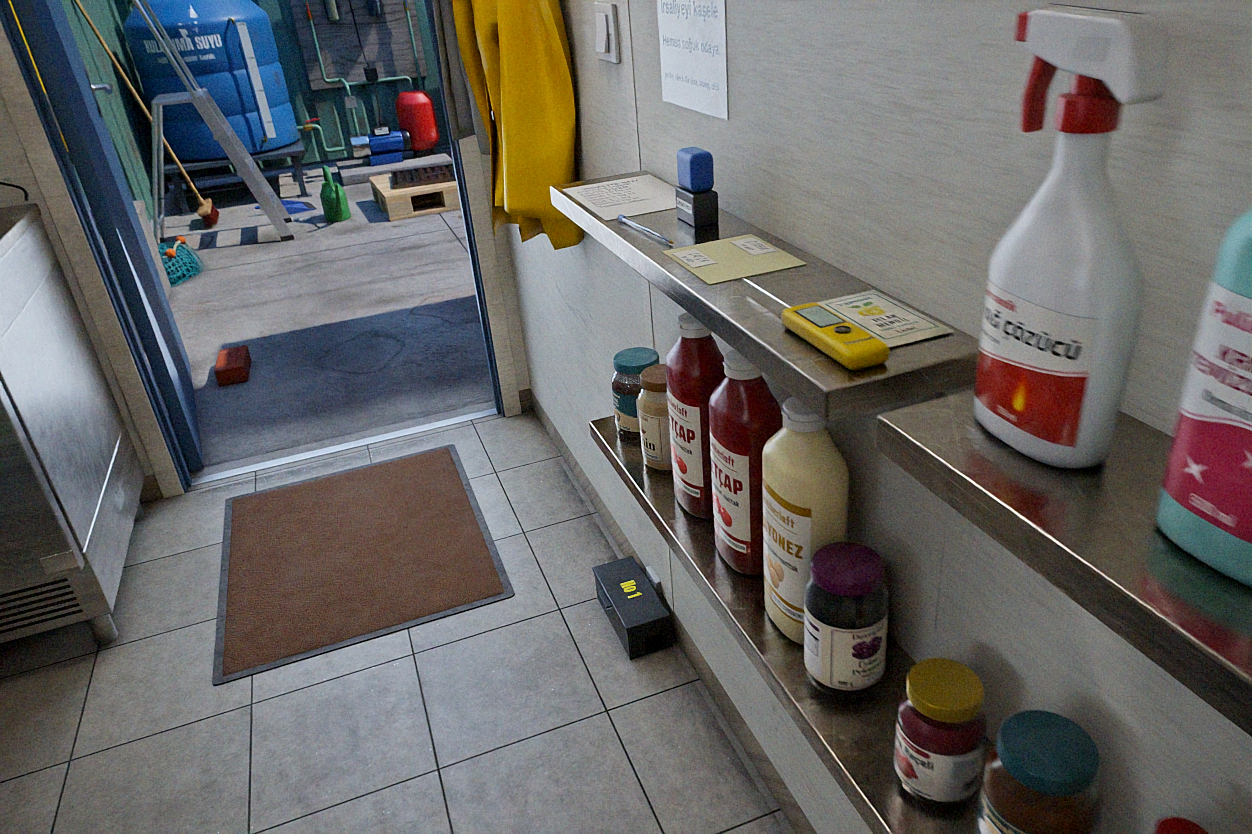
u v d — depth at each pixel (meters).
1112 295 0.509
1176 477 0.482
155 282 3.045
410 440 2.783
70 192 2.201
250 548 2.322
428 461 2.647
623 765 1.620
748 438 1.026
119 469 2.287
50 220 2.211
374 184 5.405
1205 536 0.471
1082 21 0.484
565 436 2.505
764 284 0.909
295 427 2.927
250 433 2.914
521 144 1.688
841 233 0.916
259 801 1.619
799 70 0.920
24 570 1.819
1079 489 0.549
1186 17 0.521
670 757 1.628
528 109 1.672
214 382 3.305
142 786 1.673
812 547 0.938
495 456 2.651
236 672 1.917
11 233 1.932
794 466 0.912
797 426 0.906
